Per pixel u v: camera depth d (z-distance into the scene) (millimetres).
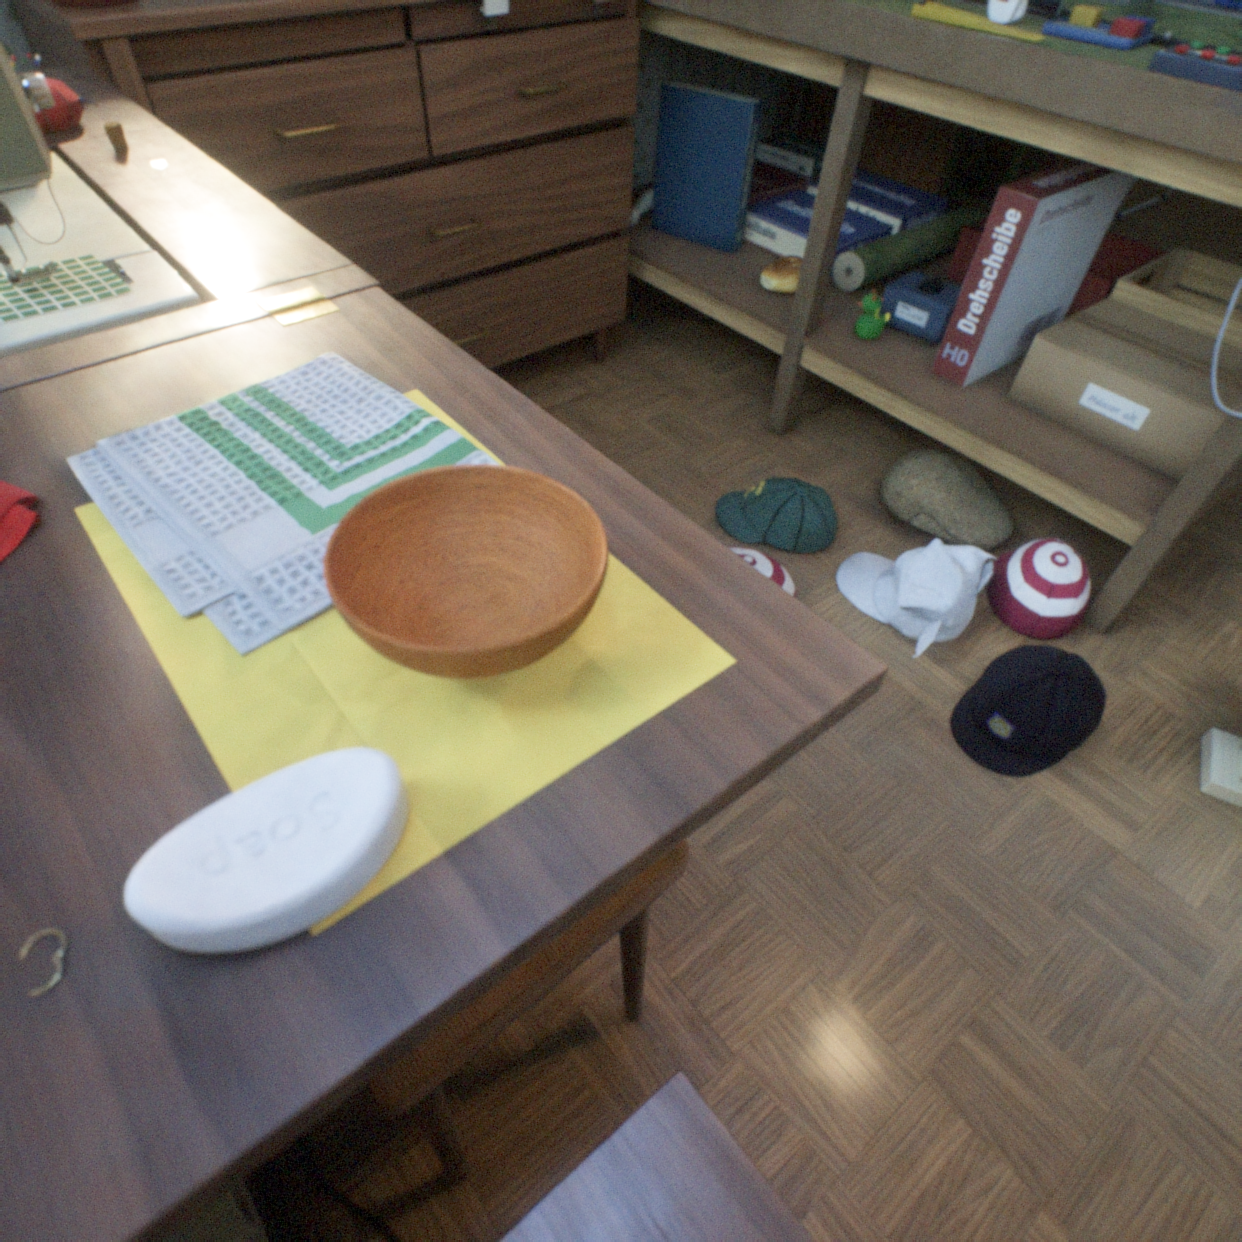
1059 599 1373
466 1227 829
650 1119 363
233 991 261
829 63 1343
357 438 459
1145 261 1739
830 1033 967
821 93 2354
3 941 270
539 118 1485
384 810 273
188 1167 229
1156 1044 970
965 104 1209
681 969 1013
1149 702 1332
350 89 1255
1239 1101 931
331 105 1252
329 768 285
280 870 263
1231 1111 923
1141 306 1543
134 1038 251
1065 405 1429
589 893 288
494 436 480
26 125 495
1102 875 1118
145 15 1045
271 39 1171
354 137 1302
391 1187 851
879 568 1492
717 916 1061
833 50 1259
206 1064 247
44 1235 218
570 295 1788
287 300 589
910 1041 963
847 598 1477
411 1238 822
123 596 380
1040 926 1065
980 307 1427
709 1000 988
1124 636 1433
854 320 1700
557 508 368
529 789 315
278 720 334
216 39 1130
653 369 2019
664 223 1972
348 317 576
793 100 2325
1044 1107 920
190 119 1148
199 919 248
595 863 295
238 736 328
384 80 1278
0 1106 238
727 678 357
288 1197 842
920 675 1356
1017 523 1643
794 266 1757
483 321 1682
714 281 1810
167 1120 236
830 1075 936
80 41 1045
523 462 463
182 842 266
